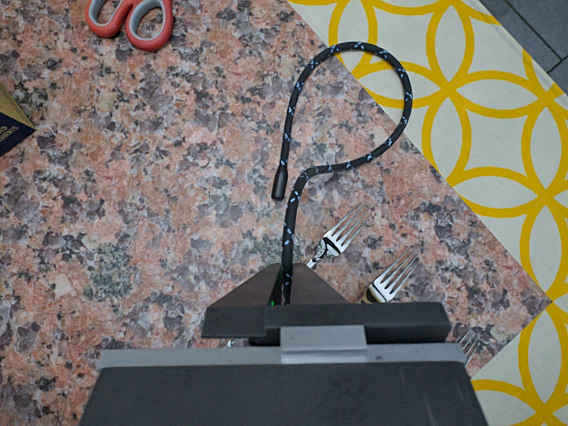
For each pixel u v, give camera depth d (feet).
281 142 0.946
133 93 0.950
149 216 0.914
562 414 0.891
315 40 0.981
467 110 0.975
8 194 0.910
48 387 0.861
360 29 0.993
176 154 0.934
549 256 0.936
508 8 4.032
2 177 0.915
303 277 0.481
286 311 0.309
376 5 1.002
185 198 0.922
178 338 0.882
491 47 0.998
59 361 0.868
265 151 0.942
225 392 0.272
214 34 0.975
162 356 0.300
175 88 0.955
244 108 0.954
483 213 0.944
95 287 0.890
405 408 0.255
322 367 0.283
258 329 0.313
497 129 0.971
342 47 0.960
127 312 0.886
